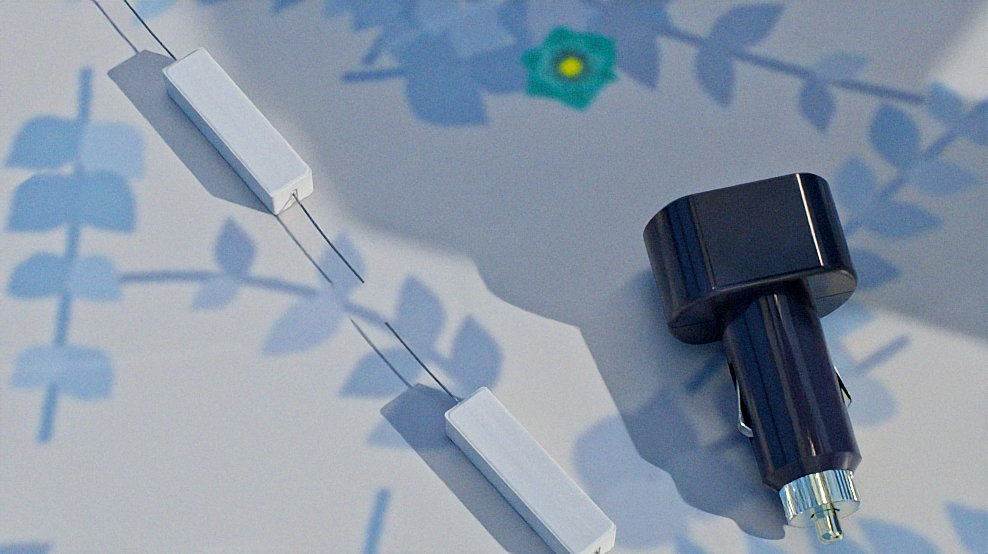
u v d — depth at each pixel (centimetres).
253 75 56.8
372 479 52.0
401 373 53.1
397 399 52.8
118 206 55.2
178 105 56.5
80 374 53.3
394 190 55.3
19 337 53.7
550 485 50.9
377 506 51.7
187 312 53.9
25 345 53.6
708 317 51.9
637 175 55.4
